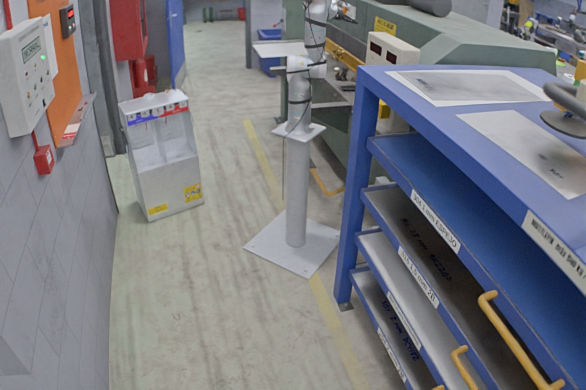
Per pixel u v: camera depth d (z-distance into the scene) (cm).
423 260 144.3
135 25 322.7
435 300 131.2
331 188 328.4
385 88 139.7
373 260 180.5
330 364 195.9
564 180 92.0
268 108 458.8
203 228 280.8
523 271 103.2
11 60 96.8
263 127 417.0
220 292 233.2
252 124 422.2
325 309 226.3
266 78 546.3
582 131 96.8
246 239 273.5
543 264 105.3
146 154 278.7
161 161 275.2
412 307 158.0
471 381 103.8
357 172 179.6
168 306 221.3
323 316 222.0
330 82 281.6
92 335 169.9
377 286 202.0
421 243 152.1
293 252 262.9
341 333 212.5
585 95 61.2
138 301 222.2
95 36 293.4
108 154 354.6
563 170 96.3
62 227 157.6
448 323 124.4
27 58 107.9
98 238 219.1
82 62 215.2
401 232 157.5
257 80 538.5
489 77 159.6
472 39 179.3
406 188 142.0
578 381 72.0
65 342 132.6
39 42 118.9
